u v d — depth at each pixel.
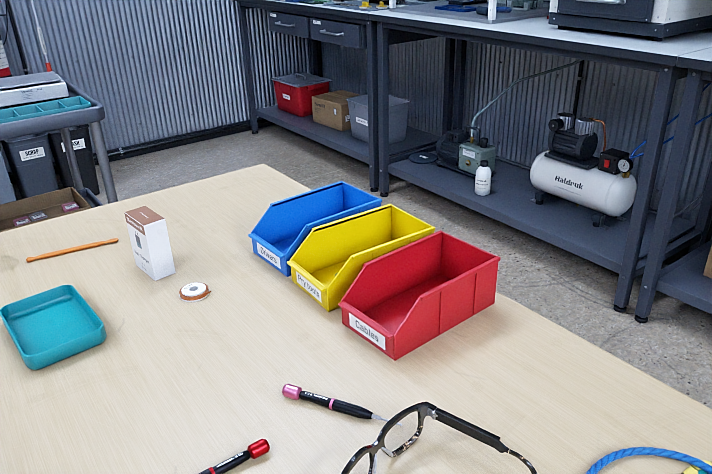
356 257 0.812
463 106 3.311
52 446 0.618
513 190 2.677
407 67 3.589
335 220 0.933
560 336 0.761
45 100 1.560
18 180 3.033
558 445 0.601
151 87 3.690
